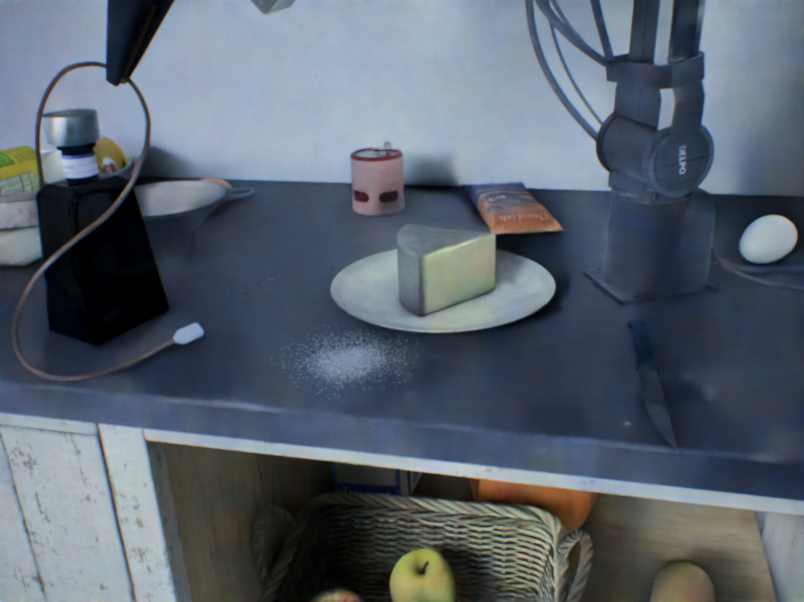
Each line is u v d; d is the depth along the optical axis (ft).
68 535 2.201
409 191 3.375
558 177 3.335
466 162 3.401
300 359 1.985
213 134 3.622
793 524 2.893
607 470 1.634
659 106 2.036
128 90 3.633
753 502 1.662
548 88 3.201
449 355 1.979
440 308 2.177
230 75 3.491
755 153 3.118
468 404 1.760
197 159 3.691
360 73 3.354
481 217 3.008
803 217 2.882
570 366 1.906
